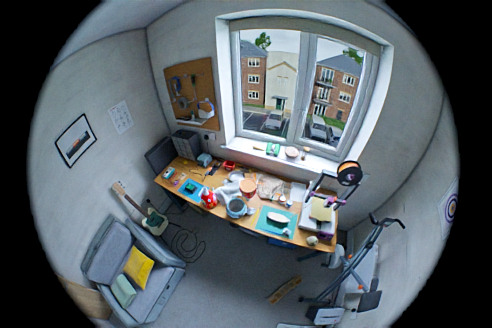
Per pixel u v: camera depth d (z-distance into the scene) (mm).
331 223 815
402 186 618
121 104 822
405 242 349
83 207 572
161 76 995
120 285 537
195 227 1641
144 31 587
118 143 925
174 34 635
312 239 749
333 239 772
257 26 570
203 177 1269
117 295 433
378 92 482
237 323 741
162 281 789
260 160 1265
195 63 790
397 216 584
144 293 628
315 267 1173
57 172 277
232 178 1238
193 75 850
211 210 1017
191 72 858
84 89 378
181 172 1323
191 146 1296
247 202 1066
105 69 486
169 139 1344
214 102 994
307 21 421
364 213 1091
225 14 467
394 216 629
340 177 612
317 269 1148
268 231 882
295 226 892
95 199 726
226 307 901
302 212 913
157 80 1046
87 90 414
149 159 1153
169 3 324
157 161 1261
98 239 657
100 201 786
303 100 910
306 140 1152
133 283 667
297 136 1155
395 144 529
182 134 1308
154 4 251
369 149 692
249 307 903
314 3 245
